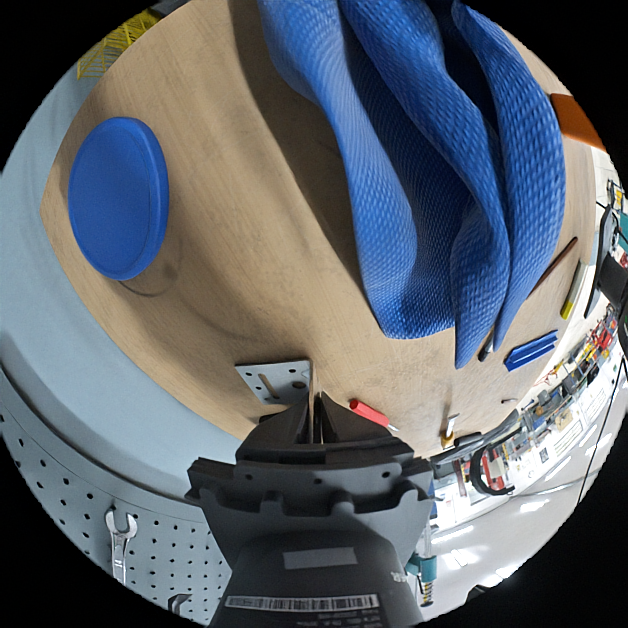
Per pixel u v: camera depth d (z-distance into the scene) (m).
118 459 0.096
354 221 0.057
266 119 0.059
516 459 2.938
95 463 0.067
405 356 0.138
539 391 2.872
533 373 0.189
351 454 0.054
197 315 0.118
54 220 0.064
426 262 0.088
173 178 0.071
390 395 0.171
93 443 0.080
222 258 0.096
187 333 0.128
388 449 0.054
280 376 0.147
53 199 0.054
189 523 0.106
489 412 0.254
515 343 0.137
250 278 0.103
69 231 0.075
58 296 0.089
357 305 0.112
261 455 0.056
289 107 0.056
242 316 0.118
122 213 0.071
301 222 0.086
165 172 0.067
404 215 0.063
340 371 0.147
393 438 0.059
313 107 0.056
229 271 0.101
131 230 0.077
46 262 0.074
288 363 0.138
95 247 0.079
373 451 0.054
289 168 0.072
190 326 0.124
